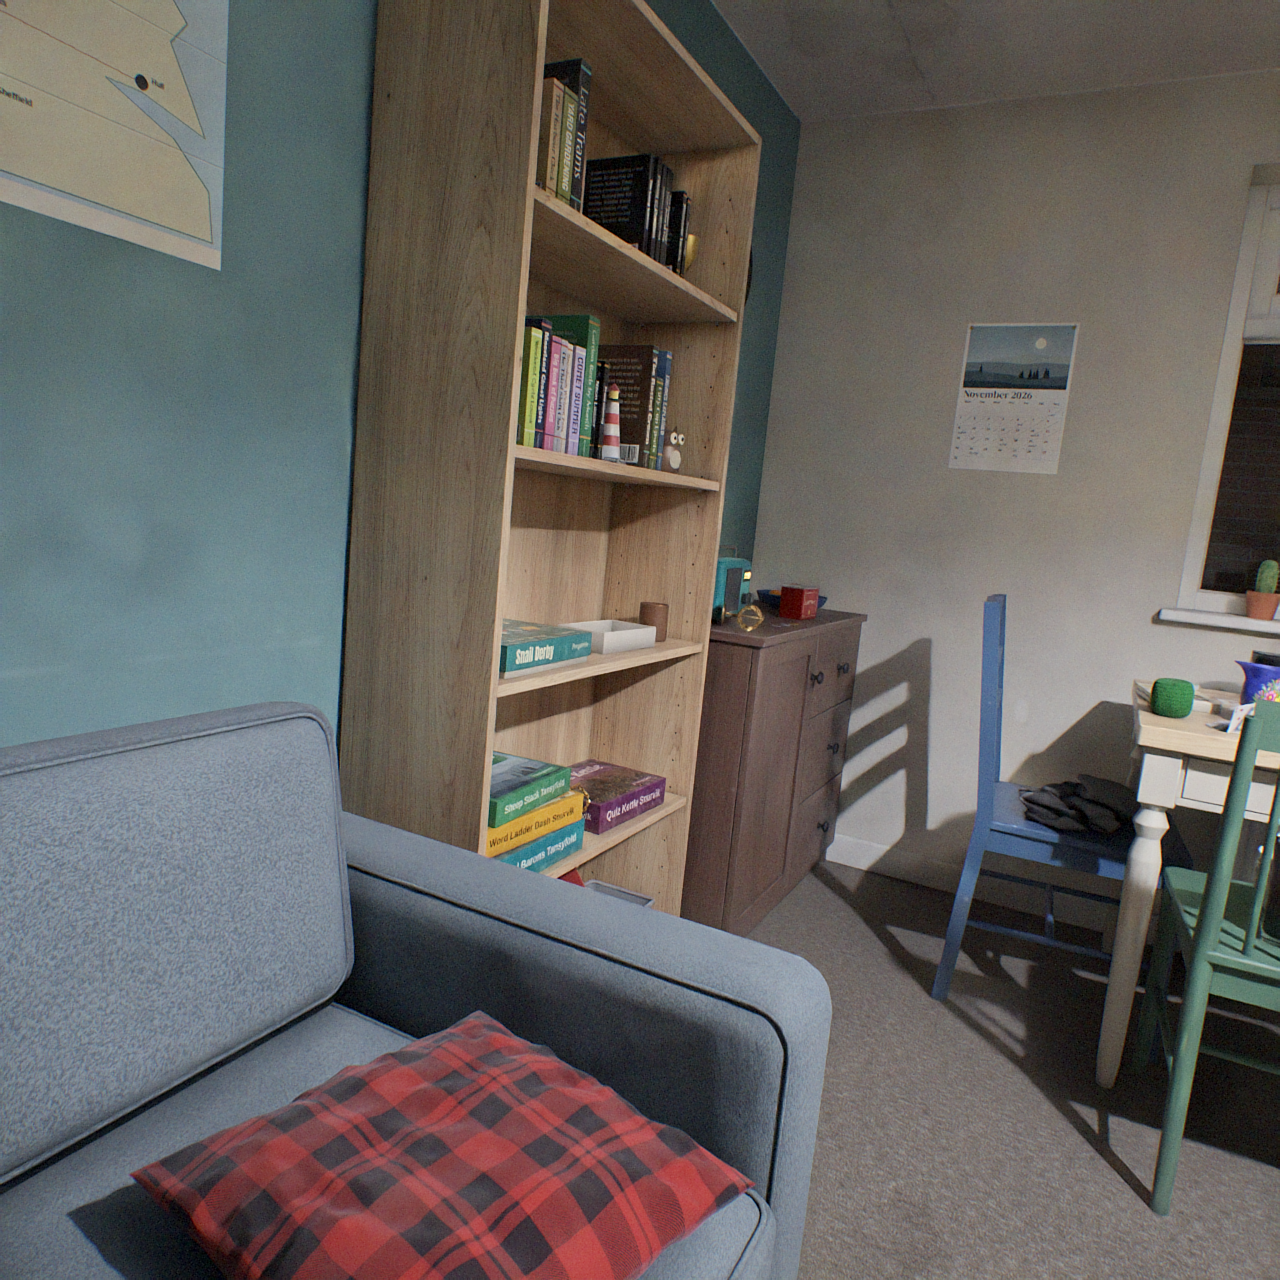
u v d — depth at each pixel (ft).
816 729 8.456
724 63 7.706
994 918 8.725
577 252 4.971
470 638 4.408
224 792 3.152
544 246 4.916
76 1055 2.676
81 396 3.457
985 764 6.787
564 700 6.734
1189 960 4.956
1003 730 8.956
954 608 9.080
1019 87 8.285
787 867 8.274
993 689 6.718
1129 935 5.948
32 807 2.605
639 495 6.796
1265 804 5.585
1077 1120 5.742
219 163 3.808
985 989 7.317
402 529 4.552
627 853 7.086
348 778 4.859
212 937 3.085
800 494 9.716
